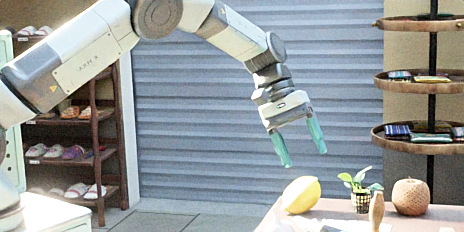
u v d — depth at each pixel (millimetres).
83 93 4104
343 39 3813
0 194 1082
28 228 1109
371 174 3954
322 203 1649
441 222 1497
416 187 1525
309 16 3839
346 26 3791
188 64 4103
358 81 3844
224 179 4212
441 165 3612
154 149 4298
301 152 4032
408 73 3139
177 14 1171
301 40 3883
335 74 3874
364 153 3931
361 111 3881
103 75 3907
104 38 1117
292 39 3892
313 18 3835
